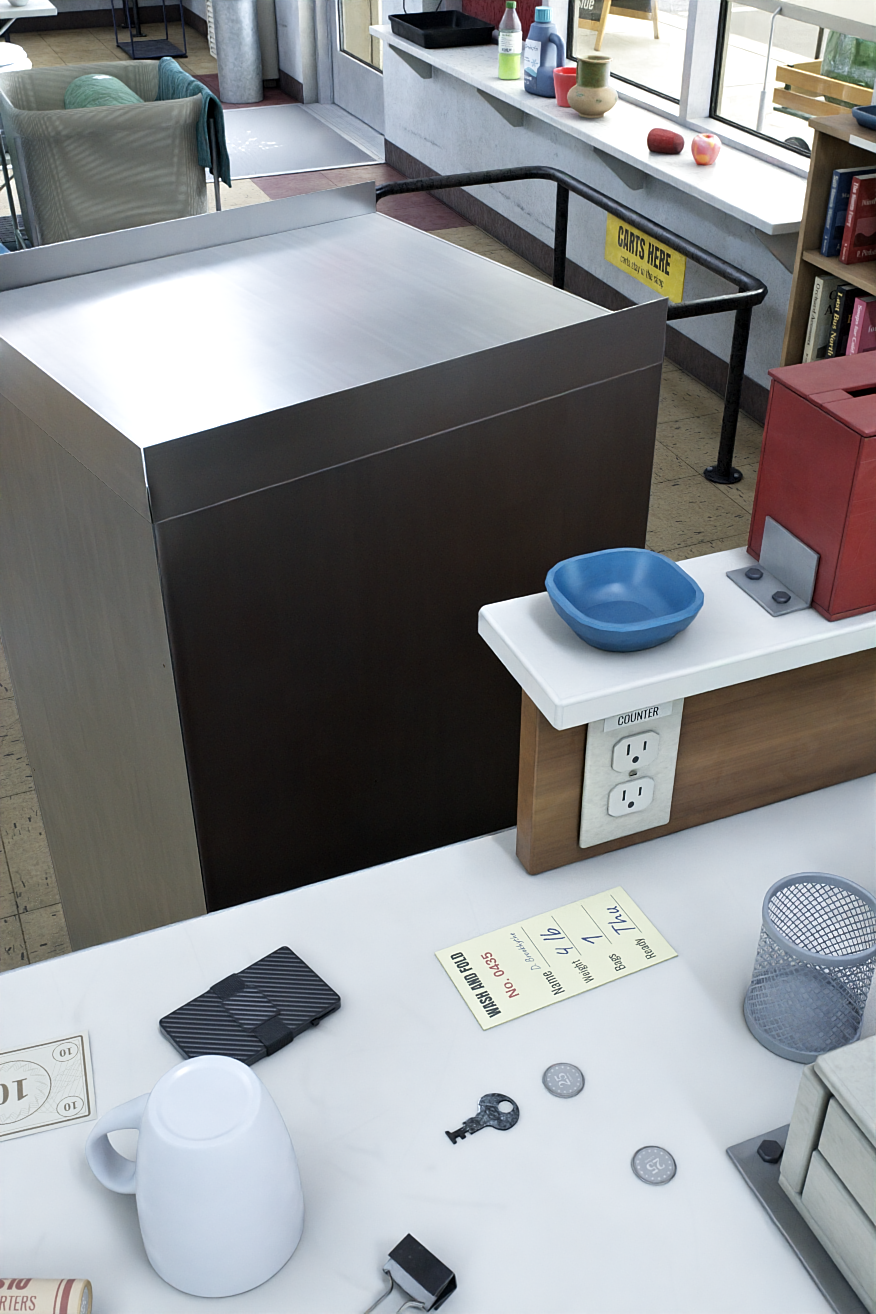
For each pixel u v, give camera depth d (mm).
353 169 5810
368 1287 686
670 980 853
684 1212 720
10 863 2273
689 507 3302
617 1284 687
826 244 2894
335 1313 674
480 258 1494
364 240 1546
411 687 1324
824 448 836
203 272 1457
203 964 864
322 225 1593
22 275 1414
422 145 5489
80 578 1259
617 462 1353
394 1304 678
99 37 8262
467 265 1475
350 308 1367
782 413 869
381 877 929
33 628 1462
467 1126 762
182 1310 676
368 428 1142
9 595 1497
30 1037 816
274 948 875
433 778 1409
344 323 1332
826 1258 694
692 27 3721
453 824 1466
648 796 919
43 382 1152
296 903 909
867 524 837
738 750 943
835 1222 678
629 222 3560
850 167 2874
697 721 910
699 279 3830
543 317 1345
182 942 880
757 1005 806
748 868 936
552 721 815
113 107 3503
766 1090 784
